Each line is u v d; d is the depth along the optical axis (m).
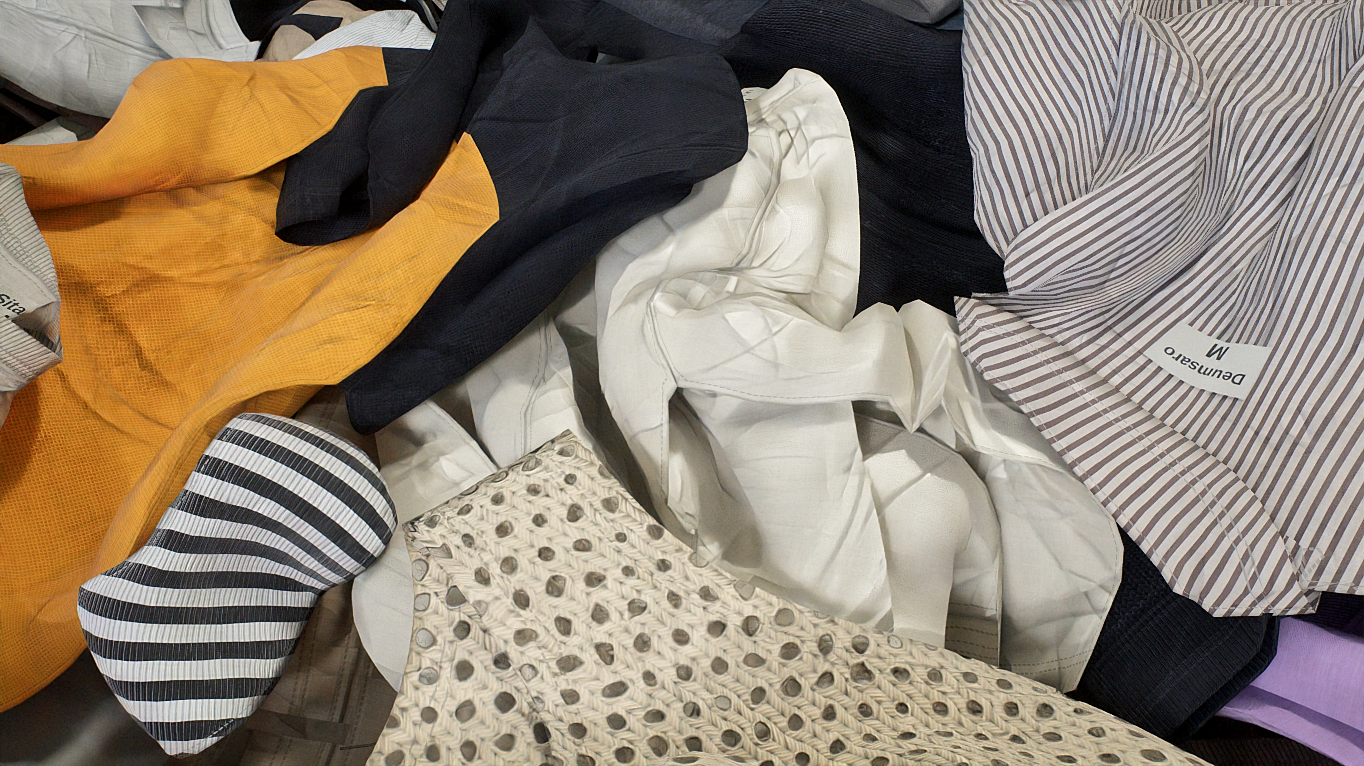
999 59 0.614
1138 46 0.589
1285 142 0.576
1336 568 0.456
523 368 0.589
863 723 0.473
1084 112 0.596
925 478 0.529
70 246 0.634
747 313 0.540
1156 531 0.497
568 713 0.470
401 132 0.660
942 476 0.531
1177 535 0.493
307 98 0.698
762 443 0.531
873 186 0.735
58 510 0.595
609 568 0.486
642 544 0.489
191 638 0.500
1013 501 0.550
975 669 0.488
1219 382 0.531
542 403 0.563
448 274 0.552
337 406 0.600
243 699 0.502
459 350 0.555
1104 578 0.522
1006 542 0.552
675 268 0.555
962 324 0.548
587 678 0.475
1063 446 0.521
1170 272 0.568
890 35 0.742
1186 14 0.657
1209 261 0.575
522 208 0.556
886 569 0.506
